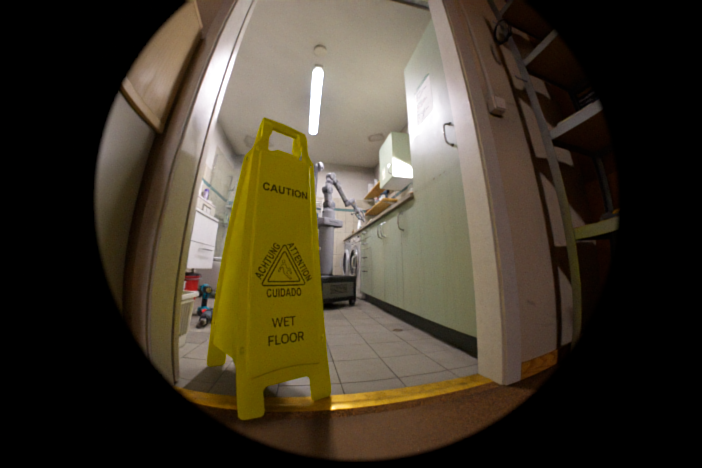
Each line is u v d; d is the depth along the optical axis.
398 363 0.867
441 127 1.241
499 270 0.718
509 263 0.726
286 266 0.688
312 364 0.624
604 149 0.835
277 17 1.765
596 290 0.813
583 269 0.820
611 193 0.817
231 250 0.785
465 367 0.791
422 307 1.294
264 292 0.614
